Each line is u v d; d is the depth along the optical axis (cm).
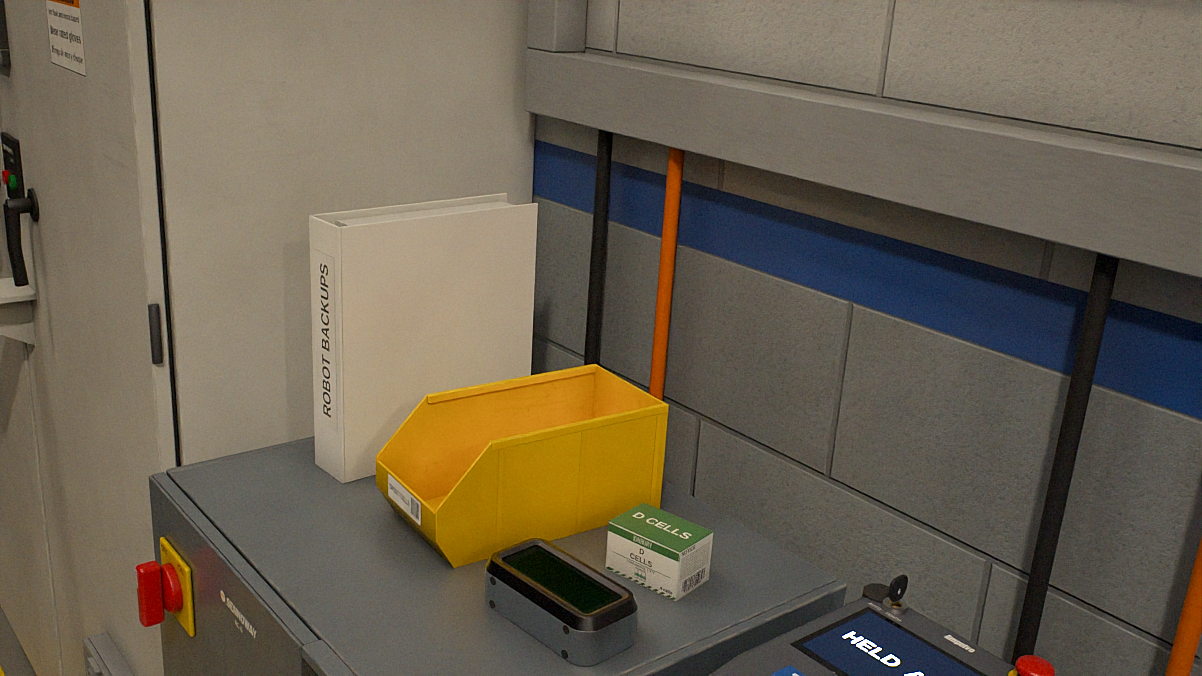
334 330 122.1
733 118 118.1
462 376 134.4
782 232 122.3
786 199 121.1
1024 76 97.7
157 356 129.5
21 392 190.9
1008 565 106.8
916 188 101.9
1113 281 91.6
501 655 98.4
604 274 147.8
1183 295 90.1
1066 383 99.2
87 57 130.5
